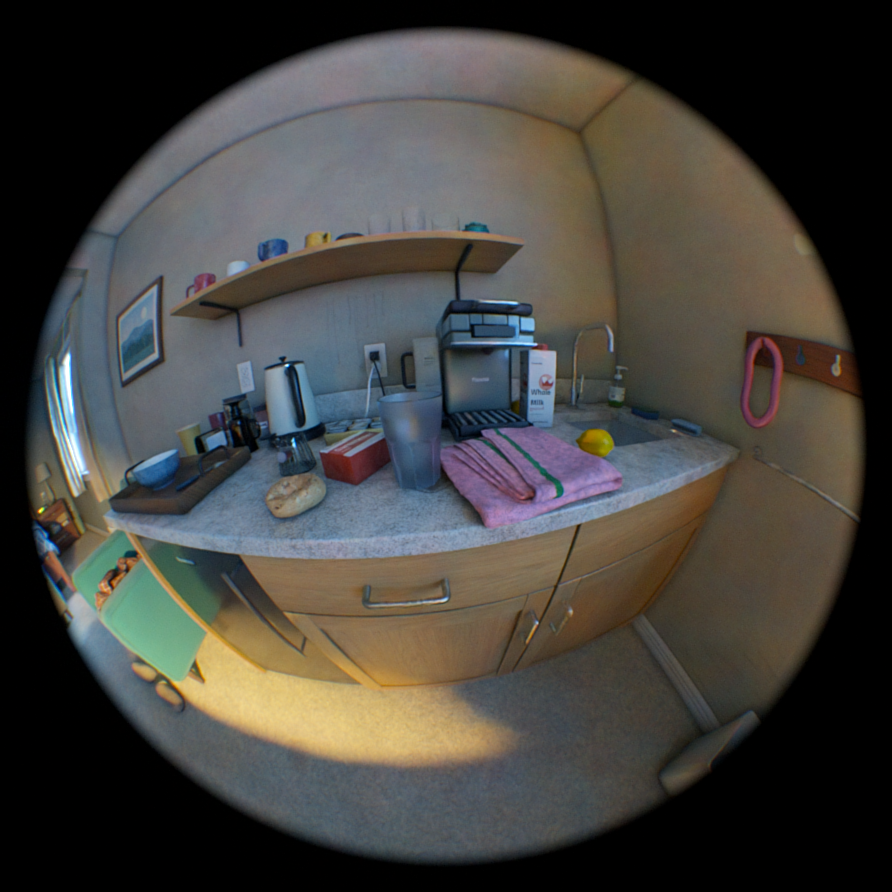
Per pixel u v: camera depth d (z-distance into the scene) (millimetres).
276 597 274
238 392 668
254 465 419
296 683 517
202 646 483
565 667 592
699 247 268
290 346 652
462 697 545
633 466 326
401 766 278
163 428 624
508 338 414
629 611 554
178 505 217
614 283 692
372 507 278
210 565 275
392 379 750
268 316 597
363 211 512
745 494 301
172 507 213
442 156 440
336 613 298
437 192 513
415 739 384
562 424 576
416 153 423
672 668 367
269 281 450
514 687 560
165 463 283
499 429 464
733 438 347
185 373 580
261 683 459
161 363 524
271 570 251
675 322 480
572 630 483
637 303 616
